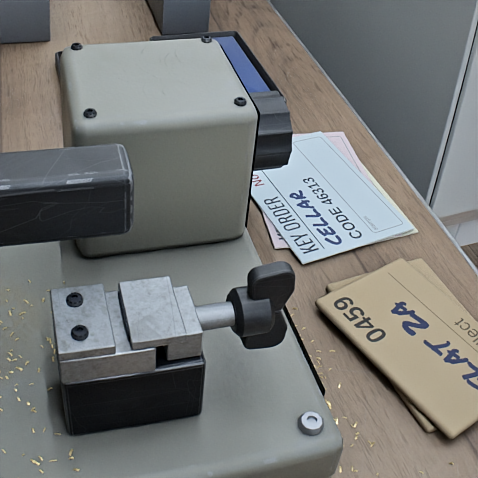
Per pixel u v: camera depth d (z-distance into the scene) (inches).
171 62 13.24
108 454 9.10
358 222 15.78
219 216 12.85
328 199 16.43
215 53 13.73
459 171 26.68
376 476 10.31
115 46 13.58
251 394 10.31
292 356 11.05
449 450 10.79
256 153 13.38
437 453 10.73
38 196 9.06
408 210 16.53
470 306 13.86
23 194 8.98
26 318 11.12
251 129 12.19
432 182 26.78
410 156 28.05
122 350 8.76
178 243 12.86
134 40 22.86
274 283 9.56
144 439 9.40
